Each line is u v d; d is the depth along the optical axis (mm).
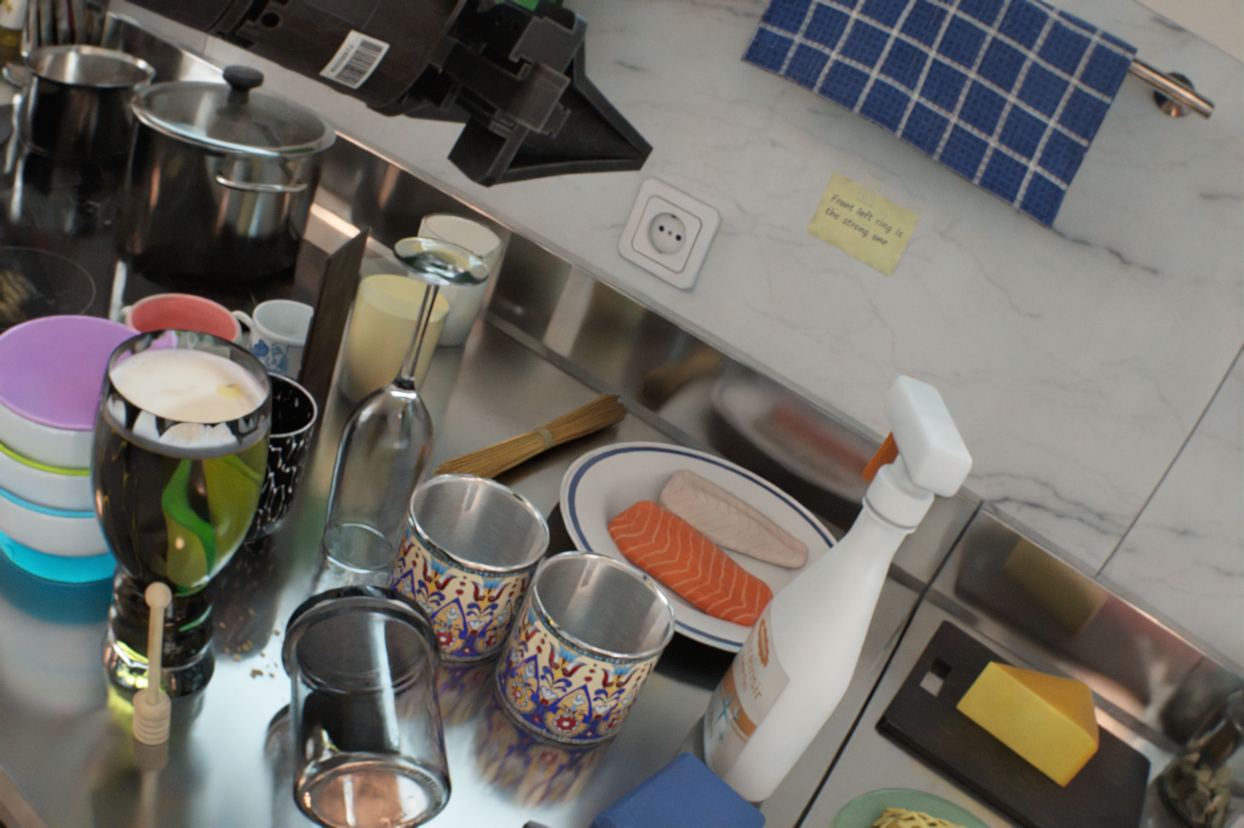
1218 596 761
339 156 1071
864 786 636
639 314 945
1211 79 655
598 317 968
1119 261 738
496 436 847
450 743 552
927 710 717
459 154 311
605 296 958
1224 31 644
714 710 615
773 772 568
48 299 758
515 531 649
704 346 922
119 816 424
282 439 572
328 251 1032
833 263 863
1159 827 688
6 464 478
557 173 333
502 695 596
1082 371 778
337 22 274
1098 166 725
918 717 706
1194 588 771
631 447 869
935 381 846
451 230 913
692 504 828
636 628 626
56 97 944
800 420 895
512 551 654
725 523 821
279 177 849
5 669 463
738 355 915
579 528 742
